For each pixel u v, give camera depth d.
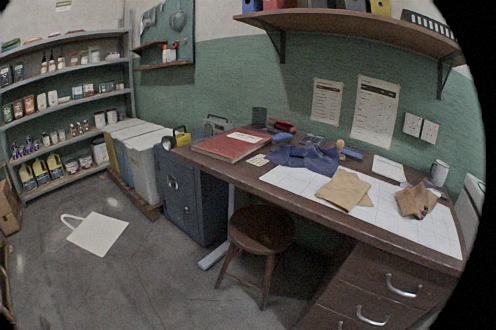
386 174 0.554
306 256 1.118
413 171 0.575
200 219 1.103
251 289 0.937
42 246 0.999
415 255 0.243
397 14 0.409
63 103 1.535
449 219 0.280
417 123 0.520
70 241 1.125
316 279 0.946
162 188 1.319
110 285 0.884
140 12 1.601
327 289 0.464
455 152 0.399
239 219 0.830
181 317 0.773
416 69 0.462
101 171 2.142
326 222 0.401
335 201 0.422
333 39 0.693
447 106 0.389
